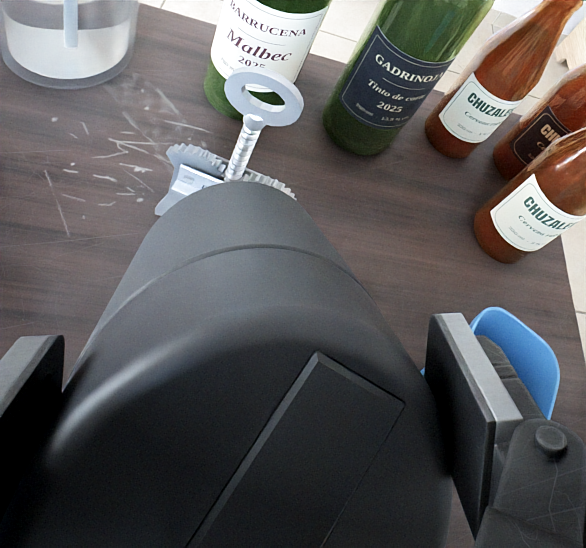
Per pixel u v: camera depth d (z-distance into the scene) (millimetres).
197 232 155
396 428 101
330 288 117
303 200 445
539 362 347
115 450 85
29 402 93
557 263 514
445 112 516
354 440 97
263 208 182
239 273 116
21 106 399
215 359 91
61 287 337
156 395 87
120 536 84
